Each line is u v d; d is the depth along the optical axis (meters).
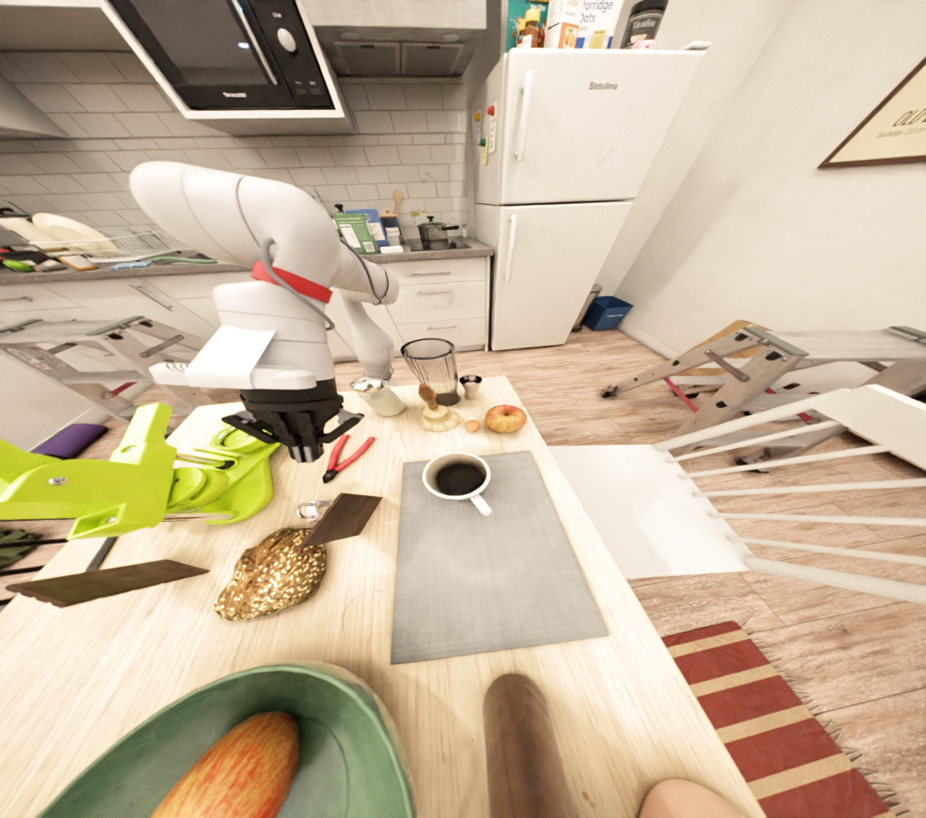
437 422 0.426
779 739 0.526
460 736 0.193
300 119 0.801
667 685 0.209
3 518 0.176
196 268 0.998
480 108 0.883
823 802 0.471
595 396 1.418
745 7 0.862
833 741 0.522
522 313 1.483
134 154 0.982
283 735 0.177
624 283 1.909
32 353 0.861
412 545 0.295
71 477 0.199
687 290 1.464
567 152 0.814
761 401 0.724
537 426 1.250
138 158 0.993
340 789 0.174
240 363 0.158
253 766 0.157
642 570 0.463
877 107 0.756
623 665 0.219
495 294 1.335
